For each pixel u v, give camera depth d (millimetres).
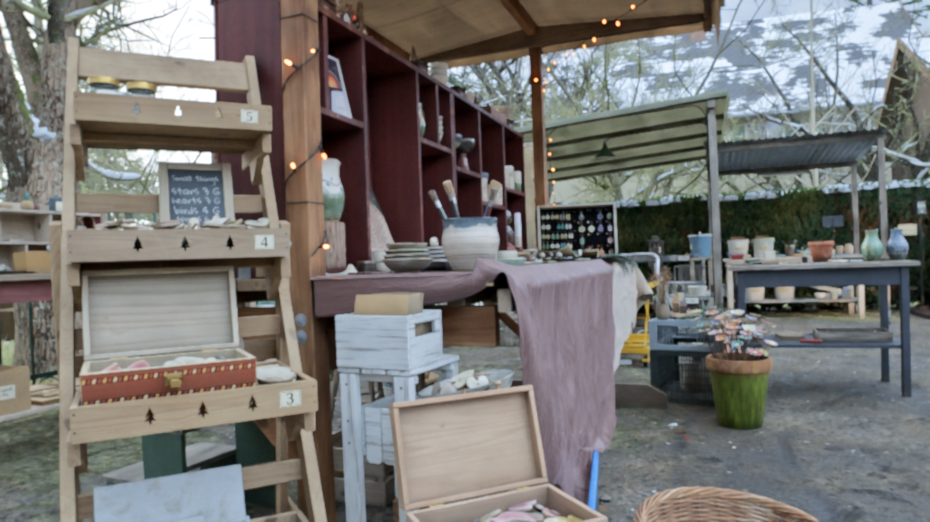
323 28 1743
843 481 2181
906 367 3352
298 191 1470
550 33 3583
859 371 4127
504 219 3283
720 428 2942
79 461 888
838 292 7840
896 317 7163
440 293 1323
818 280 3520
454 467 1072
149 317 1102
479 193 2935
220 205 1341
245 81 1524
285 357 1244
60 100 5007
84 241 991
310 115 1479
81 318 4920
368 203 1941
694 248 6933
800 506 1988
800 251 7826
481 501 1043
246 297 1839
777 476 2271
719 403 2967
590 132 6202
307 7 1478
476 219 1373
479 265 1306
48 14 4962
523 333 1312
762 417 2916
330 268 1774
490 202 1392
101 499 982
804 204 8220
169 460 1832
